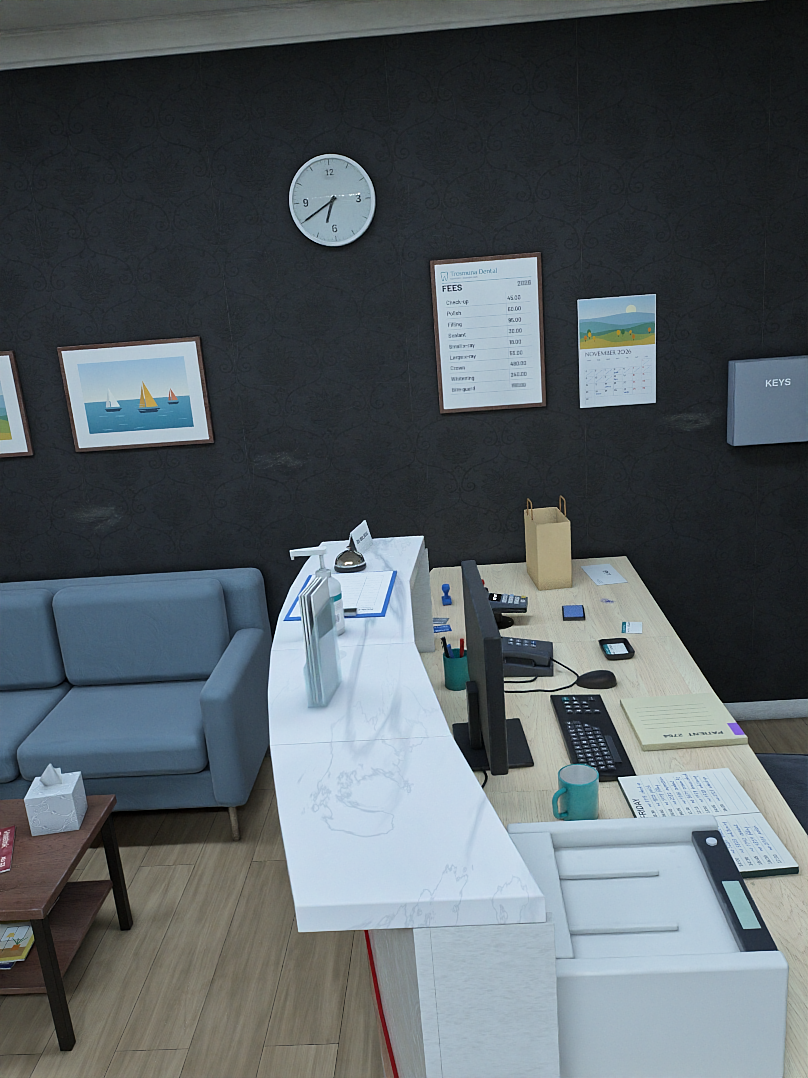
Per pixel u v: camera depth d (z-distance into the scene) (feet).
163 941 8.666
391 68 9.884
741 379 10.436
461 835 3.903
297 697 5.349
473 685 6.829
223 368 10.867
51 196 10.372
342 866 3.756
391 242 10.397
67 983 8.223
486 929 3.542
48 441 11.191
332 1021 7.566
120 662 10.859
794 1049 4.113
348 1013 7.636
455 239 10.366
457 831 3.933
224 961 8.344
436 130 10.046
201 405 10.940
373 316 10.639
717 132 9.962
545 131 10.014
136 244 10.493
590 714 7.248
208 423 11.002
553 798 5.795
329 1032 7.456
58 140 10.200
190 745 9.579
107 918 9.053
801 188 10.097
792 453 10.941
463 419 10.950
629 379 10.730
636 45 9.744
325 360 10.802
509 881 3.583
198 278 10.579
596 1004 3.827
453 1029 3.685
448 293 10.478
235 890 9.328
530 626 9.269
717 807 5.881
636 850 4.706
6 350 10.888
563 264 10.406
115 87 10.025
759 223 10.214
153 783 9.815
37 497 11.400
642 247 10.327
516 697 7.740
